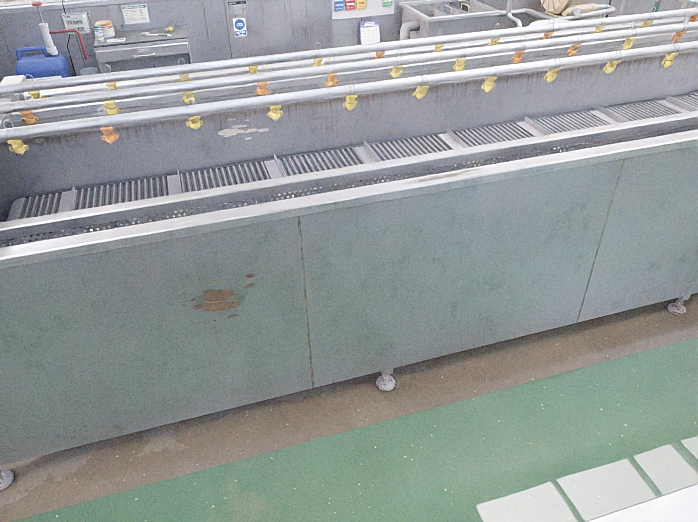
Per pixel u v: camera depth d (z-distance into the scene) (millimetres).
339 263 1678
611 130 1907
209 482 1777
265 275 1623
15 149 1657
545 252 1911
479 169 1668
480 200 1703
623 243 2003
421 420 1950
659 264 2130
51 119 2209
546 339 2253
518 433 1898
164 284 1541
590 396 2017
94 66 3927
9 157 2241
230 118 2414
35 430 1692
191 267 1536
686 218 2028
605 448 1843
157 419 1814
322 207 1543
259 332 1736
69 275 1443
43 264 1406
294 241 1588
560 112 2900
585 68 2797
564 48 2694
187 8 3896
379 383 2070
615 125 1931
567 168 1725
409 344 1968
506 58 2633
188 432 1932
